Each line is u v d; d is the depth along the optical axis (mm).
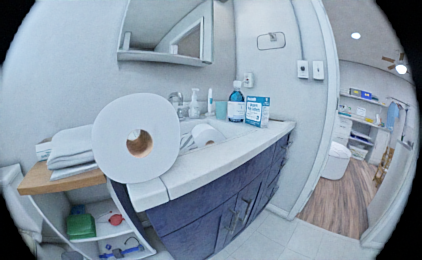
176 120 187
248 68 909
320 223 563
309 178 624
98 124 113
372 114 1034
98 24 298
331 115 483
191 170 209
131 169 152
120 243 439
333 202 712
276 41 658
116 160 135
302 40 508
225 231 424
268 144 373
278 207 842
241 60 940
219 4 707
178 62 644
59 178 157
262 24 684
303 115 649
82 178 201
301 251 399
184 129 624
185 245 267
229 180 310
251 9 691
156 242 605
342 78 1641
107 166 127
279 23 579
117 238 468
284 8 486
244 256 509
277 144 534
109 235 290
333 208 639
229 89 999
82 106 387
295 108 686
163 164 187
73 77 316
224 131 618
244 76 905
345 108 1732
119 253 335
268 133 435
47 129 252
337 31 733
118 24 372
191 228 261
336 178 1012
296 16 443
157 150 176
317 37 415
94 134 111
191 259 326
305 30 458
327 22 316
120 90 504
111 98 483
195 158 253
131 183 159
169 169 209
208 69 819
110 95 476
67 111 332
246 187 404
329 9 437
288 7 458
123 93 518
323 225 525
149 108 155
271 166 562
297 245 467
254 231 715
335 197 761
